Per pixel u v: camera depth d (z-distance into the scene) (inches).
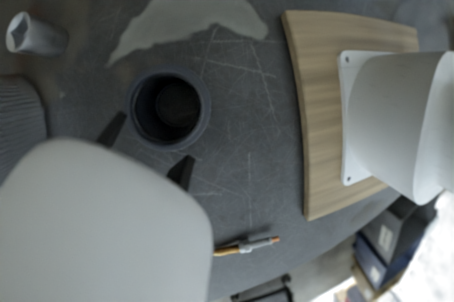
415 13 3.04
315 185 5.96
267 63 4.71
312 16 3.62
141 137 3.29
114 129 2.19
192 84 2.97
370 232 40.69
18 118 3.47
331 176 5.85
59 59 4.11
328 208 6.48
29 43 2.51
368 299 51.06
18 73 3.96
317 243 8.10
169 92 4.97
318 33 3.85
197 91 3.01
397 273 40.58
